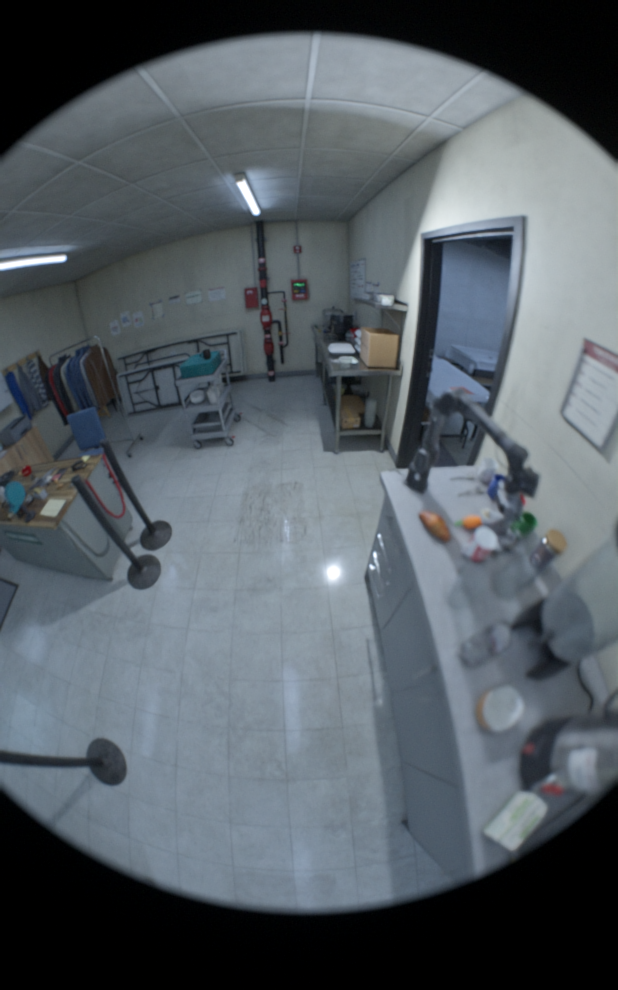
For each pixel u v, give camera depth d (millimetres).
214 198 1541
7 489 910
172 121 364
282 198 1809
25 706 631
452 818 227
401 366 2088
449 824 219
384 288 2166
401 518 913
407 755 640
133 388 3576
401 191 1219
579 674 343
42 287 2024
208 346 3893
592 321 396
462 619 603
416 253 1390
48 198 471
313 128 611
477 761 282
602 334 376
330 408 2948
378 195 1609
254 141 709
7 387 1874
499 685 425
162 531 1973
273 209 2169
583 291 384
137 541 1925
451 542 814
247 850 346
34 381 2330
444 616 621
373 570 1428
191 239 2782
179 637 1352
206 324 3774
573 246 335
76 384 2121
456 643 552
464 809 192
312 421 3254
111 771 545
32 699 701
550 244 420
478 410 677
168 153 627
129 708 921
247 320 3814
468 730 356
